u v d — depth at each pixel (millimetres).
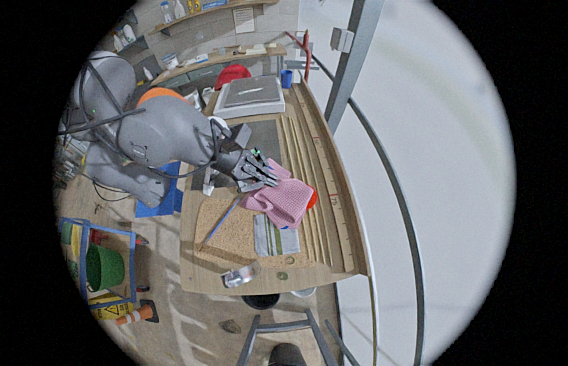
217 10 686
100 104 82
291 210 388
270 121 593
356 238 372
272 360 435
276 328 674
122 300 448
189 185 455
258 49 1023
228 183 461
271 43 1164
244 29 955
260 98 548
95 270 435
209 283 323
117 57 83
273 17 876
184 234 381
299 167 490
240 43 1103
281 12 830
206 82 1457
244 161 307
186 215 408
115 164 304
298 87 740
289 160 507
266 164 345
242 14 792
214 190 451
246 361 347
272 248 374
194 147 212
